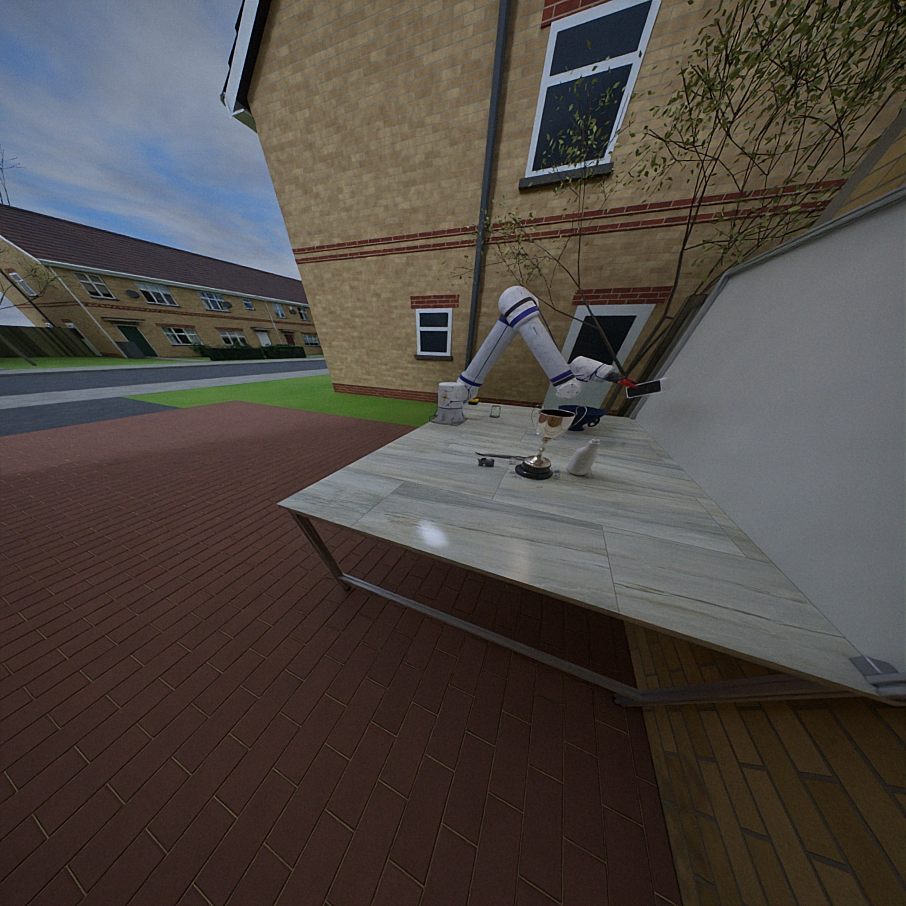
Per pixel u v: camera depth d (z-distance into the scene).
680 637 0.449
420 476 0.902
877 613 0.400
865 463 0.479
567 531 0.652
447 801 0.674
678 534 0.653
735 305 1.065
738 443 0.789
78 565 1.327
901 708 0.381
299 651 0.988
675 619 0.445
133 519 1.671
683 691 0.636
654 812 0.665
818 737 0.450
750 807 0.504
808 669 0.380
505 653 1.000
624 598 0.480
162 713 0.814
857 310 0.589
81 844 0.601
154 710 0.820
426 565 1.388
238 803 0.660
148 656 0.958
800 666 0.383
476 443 1.224
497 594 1.237
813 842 0.415
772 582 0.523
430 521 0.674
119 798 0.665
